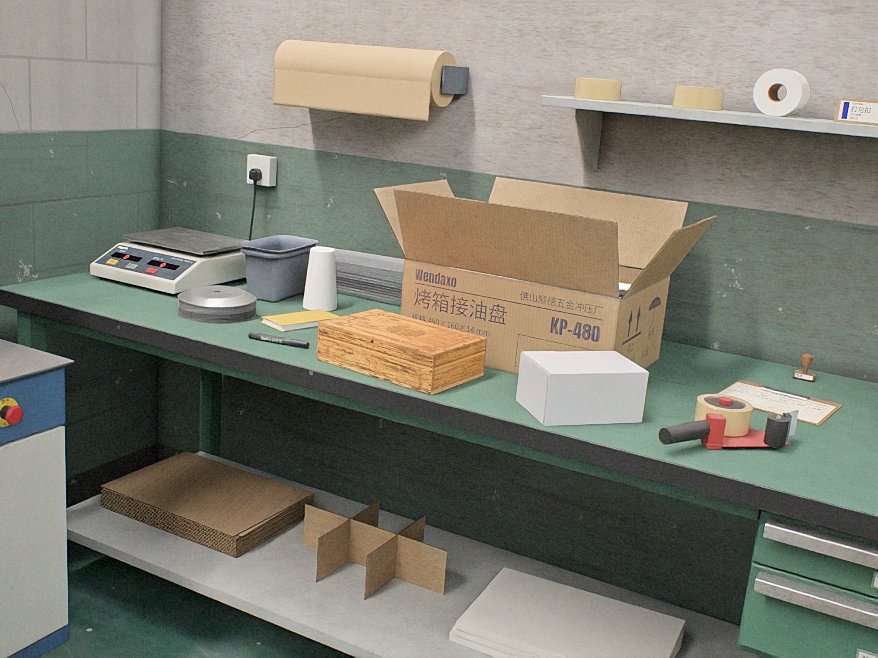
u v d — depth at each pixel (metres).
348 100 2.627
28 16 2.688
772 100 2.120
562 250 1.957
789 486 1.624
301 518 2.803
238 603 2.381
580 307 2.001
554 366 1.830
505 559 2.670
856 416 2.009
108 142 3.015
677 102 2.227
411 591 2.471
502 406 1.897
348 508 2.897
